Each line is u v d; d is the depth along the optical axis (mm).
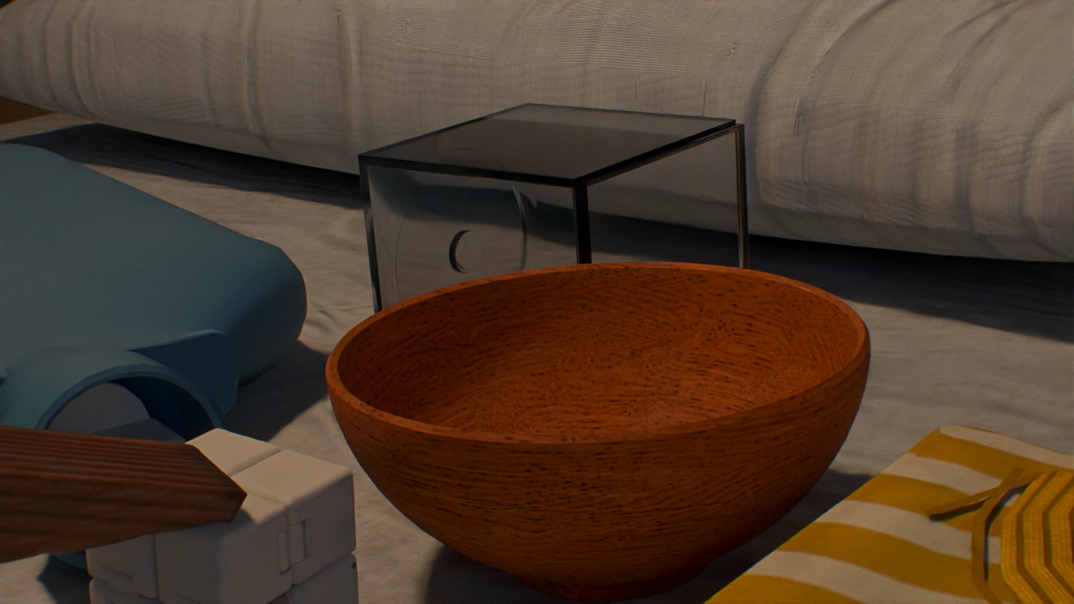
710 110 584
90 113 850
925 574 305
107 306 483
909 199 534
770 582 304
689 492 345
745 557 405
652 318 447
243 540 345
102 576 365
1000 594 295
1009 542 310
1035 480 337
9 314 474
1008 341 532
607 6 623
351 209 756
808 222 572
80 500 326
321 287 645
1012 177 506
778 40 571
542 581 391
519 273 448
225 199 789
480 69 660
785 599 298
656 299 447
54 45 846
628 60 609
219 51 766
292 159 777
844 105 546
